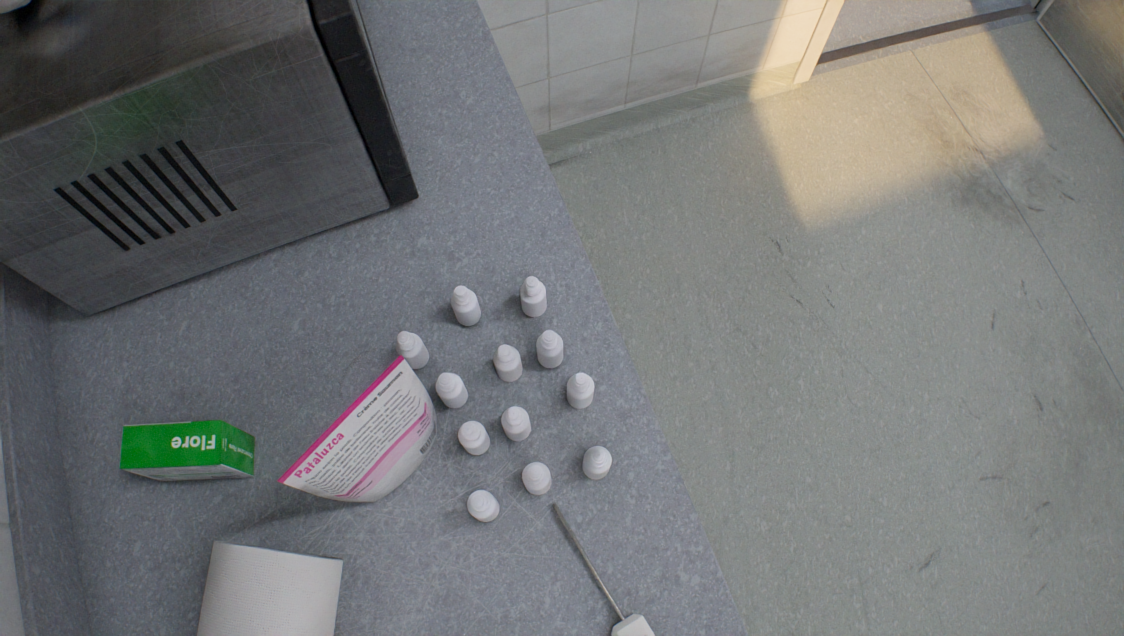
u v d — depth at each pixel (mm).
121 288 662
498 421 668
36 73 462
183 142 528
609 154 1842
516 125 794
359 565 613
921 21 2076
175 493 629
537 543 626
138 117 485
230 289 710
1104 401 1618
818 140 1882
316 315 702
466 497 640
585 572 618
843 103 1934
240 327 695
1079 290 1735
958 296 1717
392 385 521
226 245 675
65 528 597
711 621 603
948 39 2053
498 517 634
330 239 735
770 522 1501
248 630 488
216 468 585
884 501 1521
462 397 652
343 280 718
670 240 1752
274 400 668
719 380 1621
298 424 660
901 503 1519
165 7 486
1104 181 1876
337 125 588
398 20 852
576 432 666
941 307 1705
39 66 465
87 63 465
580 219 1768
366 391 497
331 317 702
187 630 582
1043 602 1432
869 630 1414
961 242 1777
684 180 1819
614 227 1762
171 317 697
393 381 520
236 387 671
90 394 662
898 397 1614
